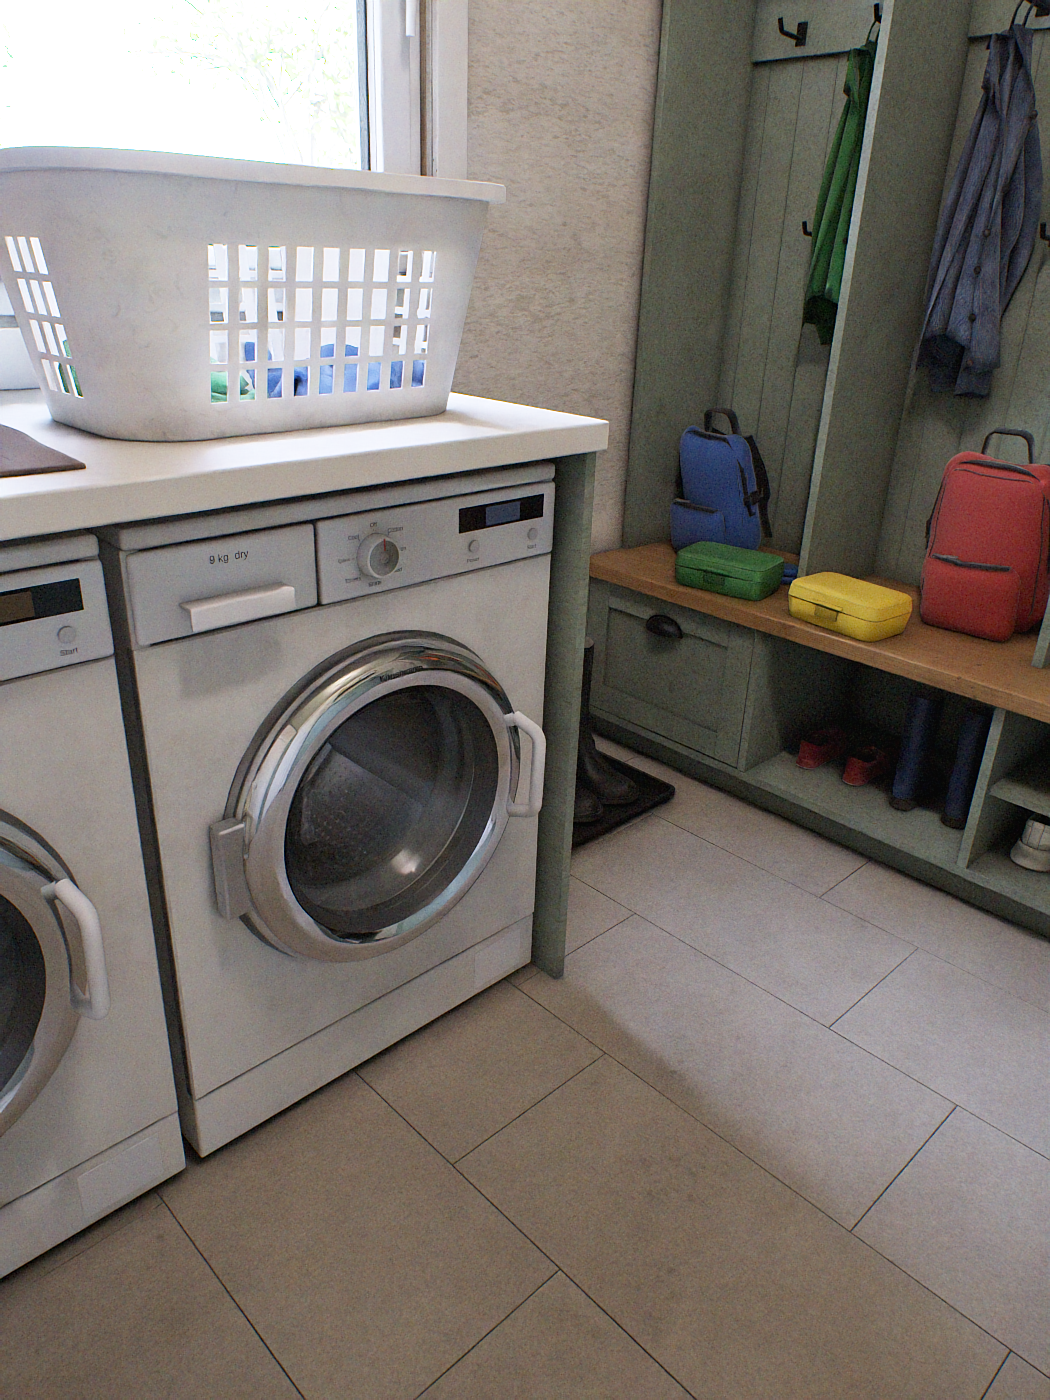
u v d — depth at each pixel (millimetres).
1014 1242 1247
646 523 2432
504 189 1210
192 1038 1223
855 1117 1422
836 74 2064
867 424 2059
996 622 1866
